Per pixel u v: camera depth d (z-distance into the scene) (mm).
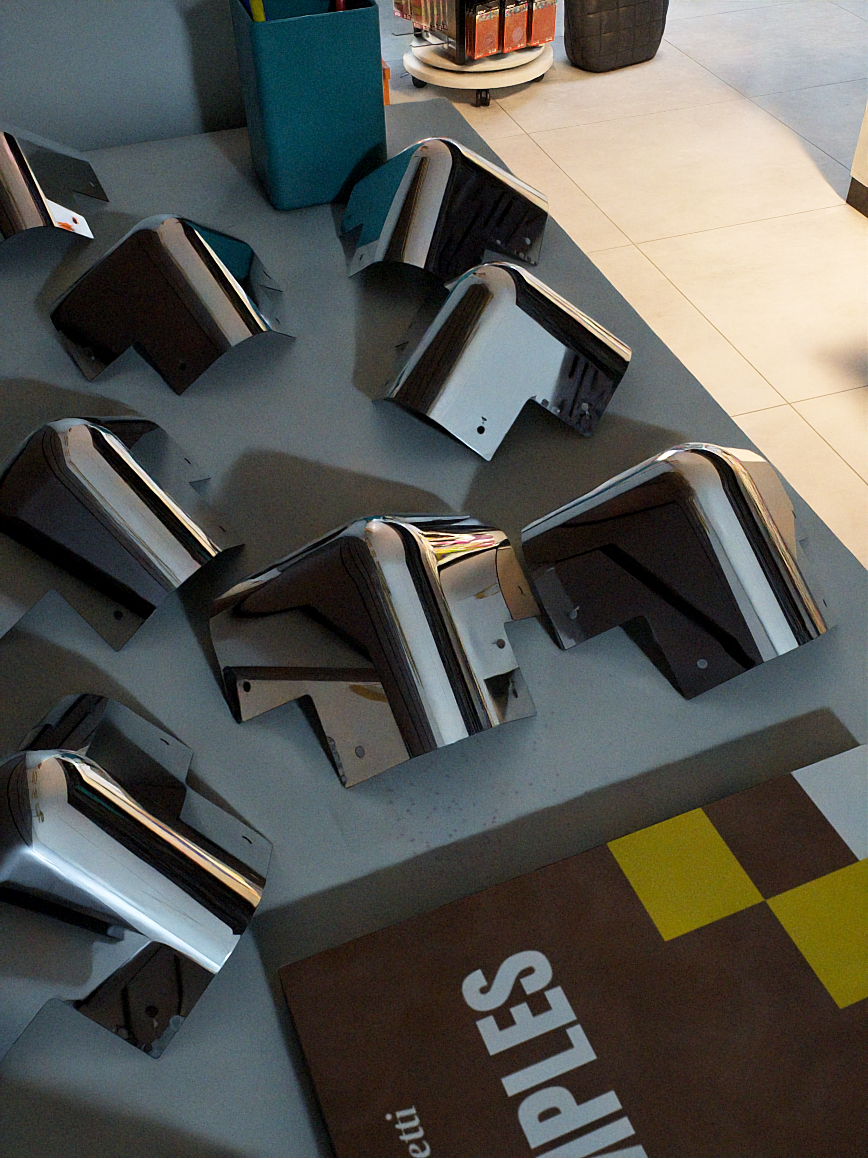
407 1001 306
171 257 534
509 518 470
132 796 316
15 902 297
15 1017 302
